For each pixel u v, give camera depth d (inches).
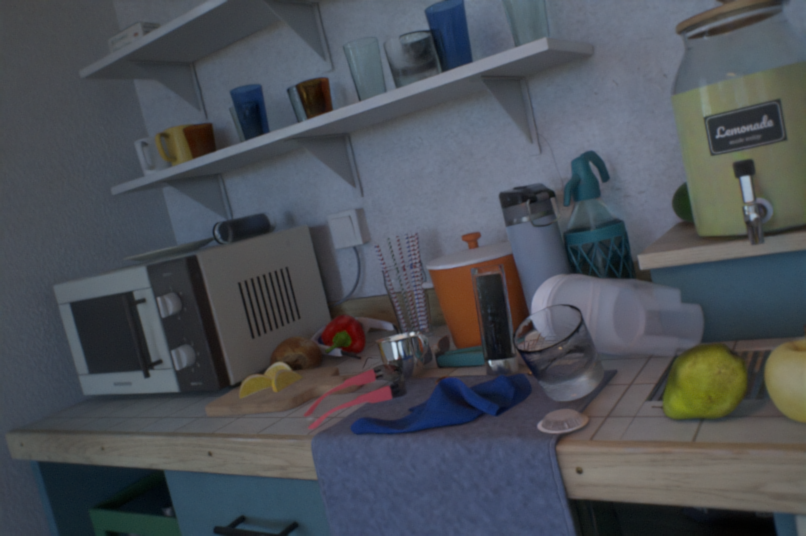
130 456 45.10
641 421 28.06
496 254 43.86
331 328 52.56
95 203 66.64
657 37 43.42
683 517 44.35
